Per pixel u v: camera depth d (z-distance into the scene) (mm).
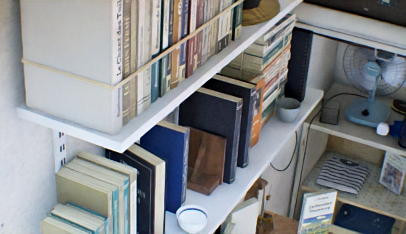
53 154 1304
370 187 3176
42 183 1295
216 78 1710
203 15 1253
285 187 3024
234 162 1688
